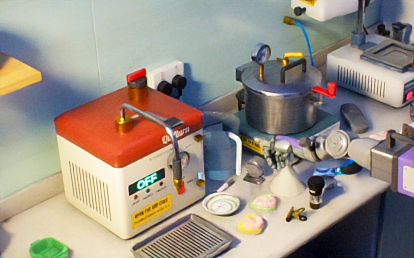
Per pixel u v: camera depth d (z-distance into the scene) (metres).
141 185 2.016
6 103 2.057
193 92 2.514
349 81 2.695
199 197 2.187
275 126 2.330
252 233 2.075
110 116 2.067
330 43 2.914
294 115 2.315
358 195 2.207
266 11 2.617
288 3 2.678
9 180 2.147
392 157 1.843
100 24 2.175
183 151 2.049
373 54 2.665
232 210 2.127
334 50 2.917
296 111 2.310
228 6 2.489
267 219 2.128
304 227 2.093
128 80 2.110
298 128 2.340
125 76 2.300
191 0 2.374
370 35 2.850
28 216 2.175
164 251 1.993
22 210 2.191
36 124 2.144
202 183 2.148
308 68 2.374
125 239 2.075
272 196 2.175
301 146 2.046
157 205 2.082
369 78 2.628
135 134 1.985
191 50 2.445
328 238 2.545
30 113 2.119
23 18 2.006
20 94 2.077
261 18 2.612
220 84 2.586
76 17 2.114
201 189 2.181
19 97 2.078
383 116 2.572
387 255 2.459
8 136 2.096
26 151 2.152
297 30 2.759
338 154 1.969
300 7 2.559
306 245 2.636
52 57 2.105
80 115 2.077
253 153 2.384
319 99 2.280
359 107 2.628
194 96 2.523
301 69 2.367
